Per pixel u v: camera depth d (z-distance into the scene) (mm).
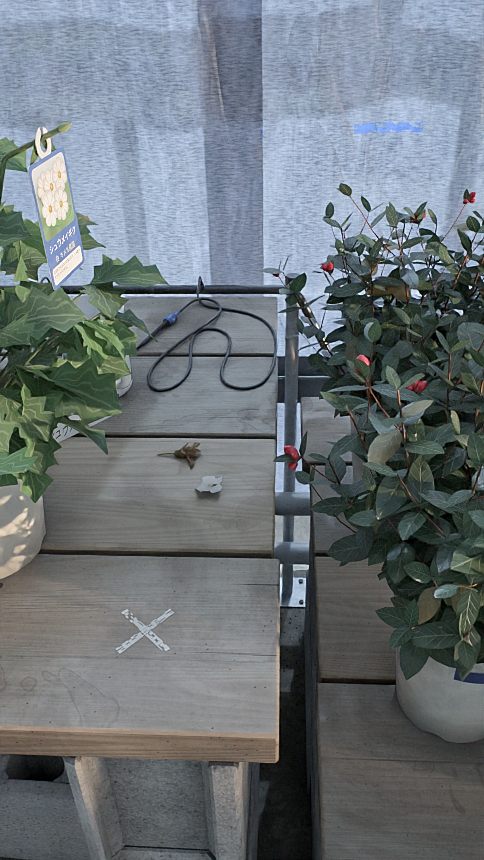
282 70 1230
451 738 745
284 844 1256
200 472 815
